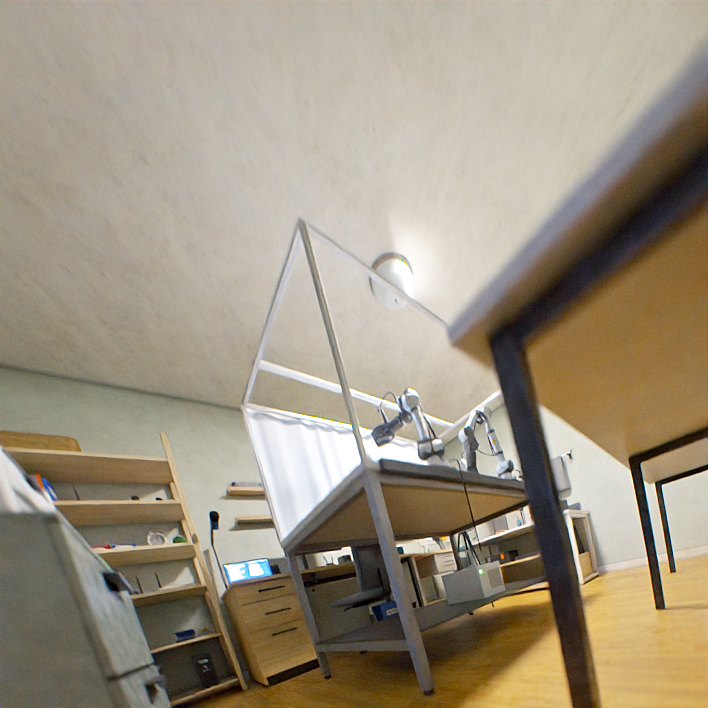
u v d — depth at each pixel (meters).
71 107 0.828
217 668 2.160
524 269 0.302
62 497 1.640
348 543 1.861
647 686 0.690
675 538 2.705
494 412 3.596
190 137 0.962
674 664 0.757
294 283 1.569
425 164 1.210
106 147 0.925
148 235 1.187
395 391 2.777
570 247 0.287
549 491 0.394
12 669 0.420
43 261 1.155
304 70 0.890
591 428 0.808
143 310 1.468
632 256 0.274
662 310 0.406
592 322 0.403
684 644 0.860
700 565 2.128
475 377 2.863
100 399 1.788
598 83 1.070
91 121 0.865
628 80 1.076
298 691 1.556
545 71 1.013
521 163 1.279
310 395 2.511
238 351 1.886
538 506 0.410
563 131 1.195
